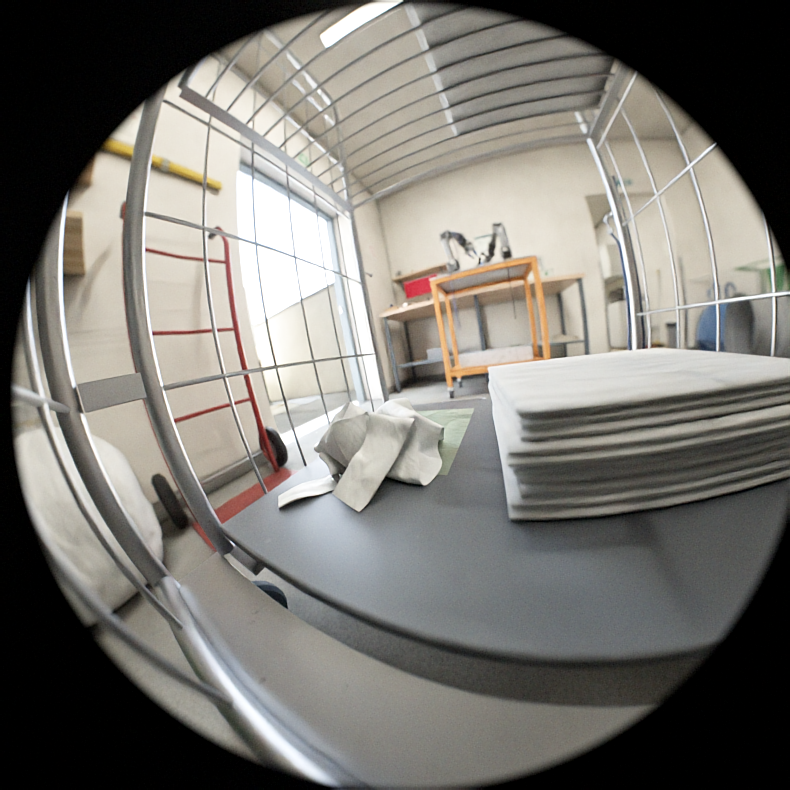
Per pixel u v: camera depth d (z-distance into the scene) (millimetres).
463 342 2537
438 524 179
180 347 602
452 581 120
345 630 218
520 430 143
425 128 1317
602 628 61
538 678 121
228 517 492
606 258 2853
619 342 2779
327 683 80
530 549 129
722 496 85
